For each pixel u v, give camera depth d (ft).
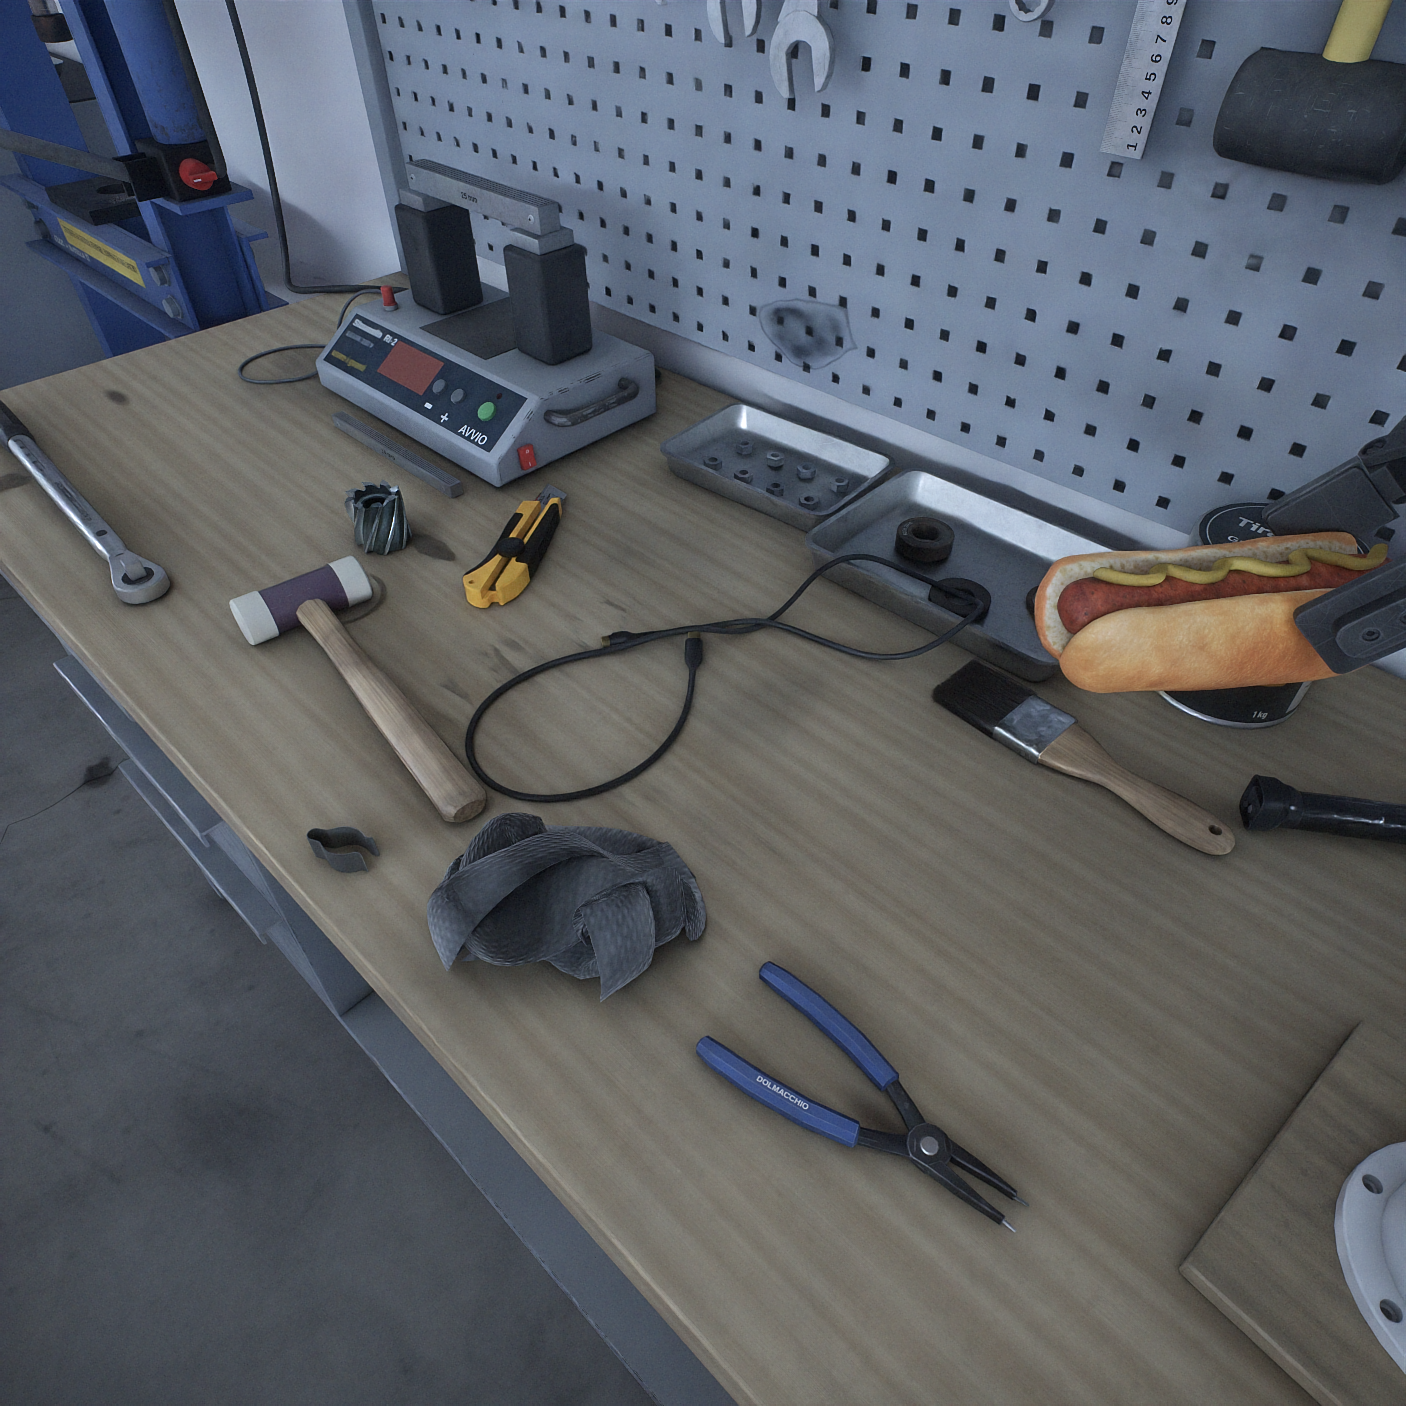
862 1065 1.671
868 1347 1.391
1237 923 1.915
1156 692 2.408
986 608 2.608
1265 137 1.836
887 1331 1.406
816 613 2.648
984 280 2.615
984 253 2.576
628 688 2.424
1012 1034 1.742
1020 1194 1.543
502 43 3.424
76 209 4.707
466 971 1.837
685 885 1.878
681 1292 1.442
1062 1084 1.675
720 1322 1.414
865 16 2.479
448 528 2.960
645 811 2.128
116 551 2.755
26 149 3.694
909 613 2.585
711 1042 1.681
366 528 2.796
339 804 2.144
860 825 2.098
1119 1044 1.729
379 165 4.238
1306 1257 1.440
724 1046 1.684
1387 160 1.741
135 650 2.534
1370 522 1.301
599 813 2.124
